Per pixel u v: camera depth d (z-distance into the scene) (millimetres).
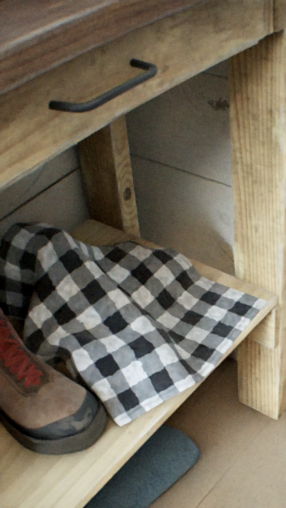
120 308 930
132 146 1192
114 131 1065
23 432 865
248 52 813
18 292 960
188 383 924
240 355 1228
